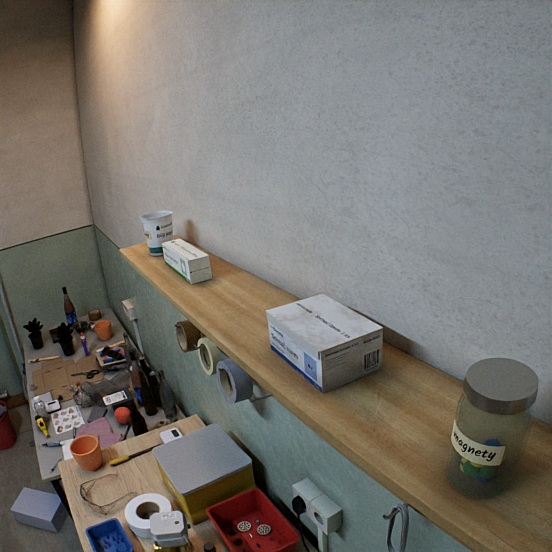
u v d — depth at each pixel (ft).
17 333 9.893
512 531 1.037
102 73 6.418
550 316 1.388
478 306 1.684
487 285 1.621
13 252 9.411
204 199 3.813
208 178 3.632
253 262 3.308
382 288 2.176
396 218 1.971
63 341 8.394
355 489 2.876
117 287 9.289
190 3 3.138
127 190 6.309
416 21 1.520
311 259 2.649
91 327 9.508
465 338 1.781
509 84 1.282
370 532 2.841
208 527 3.944
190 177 3.975
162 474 4.402
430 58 1.535
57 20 8.368
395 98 1.763
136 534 3.810
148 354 8.061
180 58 3.556
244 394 3.633
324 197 2.386
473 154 1.518
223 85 3.016
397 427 1.614
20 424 9.839
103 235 9.382
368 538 2.887
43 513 6.638
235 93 2.901
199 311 2.798
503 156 1.405
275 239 2.948
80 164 9.844
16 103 8.491
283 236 2.853
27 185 9.222
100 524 3.735
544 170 1.274
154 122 4.531
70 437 5.993
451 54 1.444
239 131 2.989
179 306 2.918
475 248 1.631
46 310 10.231
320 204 2.433
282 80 2.409
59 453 5.623
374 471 1.438
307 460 3.408
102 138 7.287
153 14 3.899
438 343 1.929
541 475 1.217
